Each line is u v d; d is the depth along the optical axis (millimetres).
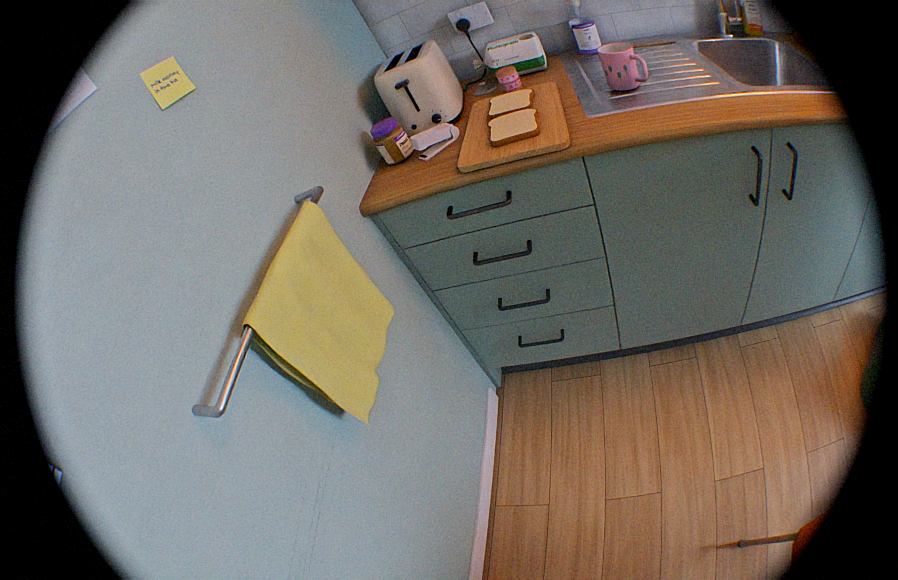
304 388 591
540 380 1393
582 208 776
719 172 635
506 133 711
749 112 515
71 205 260
